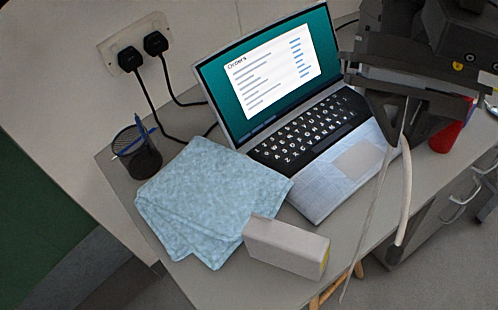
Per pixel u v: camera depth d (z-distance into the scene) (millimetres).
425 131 242
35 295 1135
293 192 662
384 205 667
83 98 589
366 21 767
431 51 189
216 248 636
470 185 1104
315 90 707
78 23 429
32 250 977
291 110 704
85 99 595
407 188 242
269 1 676
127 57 530
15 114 483
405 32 188
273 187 645
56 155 651
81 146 689
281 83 642
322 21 589
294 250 542
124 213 992
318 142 692
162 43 556
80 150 696
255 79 599
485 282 1379
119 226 1019
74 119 615
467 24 102
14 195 770
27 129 535
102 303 1413
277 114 688
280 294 628
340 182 665
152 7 511
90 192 825
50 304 1245
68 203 968
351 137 694
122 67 544
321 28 600
